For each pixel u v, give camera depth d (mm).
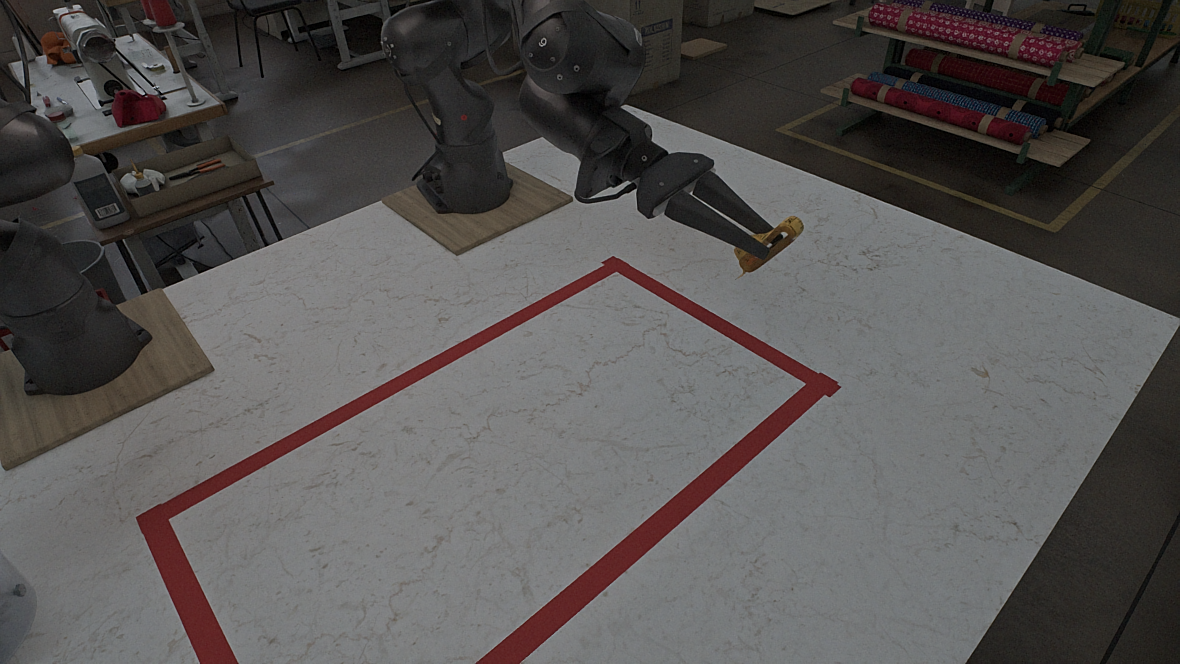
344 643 690
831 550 754
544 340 1052
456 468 863
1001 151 3461
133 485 857
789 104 4016
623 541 773
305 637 696
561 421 920
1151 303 2459
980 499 798
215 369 1025
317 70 4815
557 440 894
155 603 729
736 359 1004
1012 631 1545
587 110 830
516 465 864
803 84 4266
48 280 890
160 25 2050
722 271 1179
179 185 1978
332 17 4566
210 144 2228
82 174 1804
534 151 1580
